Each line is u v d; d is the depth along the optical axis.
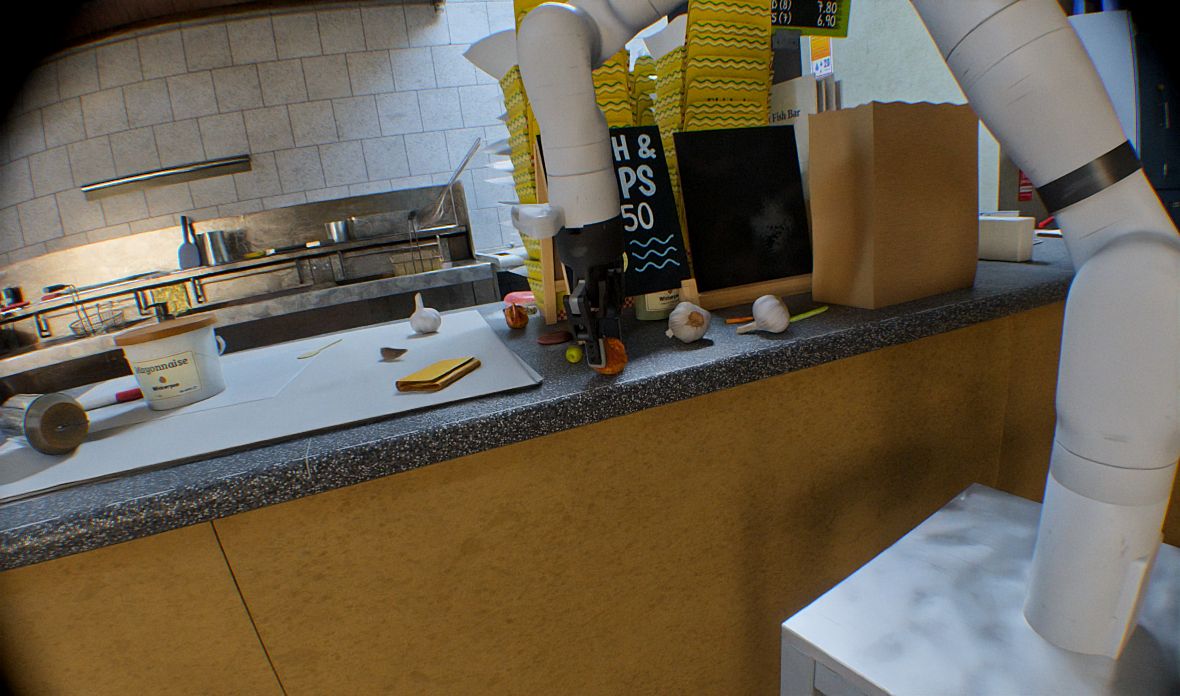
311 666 0.634
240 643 0.596
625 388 0.665
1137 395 0.353
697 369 0.697
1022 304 0.898
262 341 2.108
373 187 2.771
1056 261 1.112
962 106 0.848
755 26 1.031
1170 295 0.321
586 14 0.517
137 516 0.501
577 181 0.567
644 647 0.813
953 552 0.579
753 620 0.883
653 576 0.784
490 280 2.371
